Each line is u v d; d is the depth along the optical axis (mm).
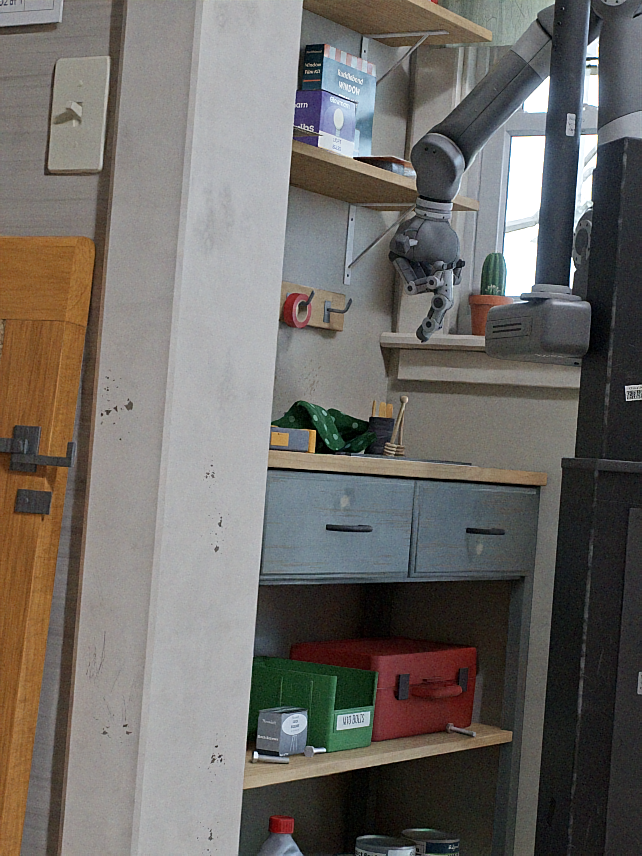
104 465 1882
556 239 2858
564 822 2803
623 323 2824
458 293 3864
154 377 1865
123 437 1874
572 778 2791
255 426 1977
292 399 3604
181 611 1886
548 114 2877
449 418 3817
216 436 1920
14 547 1889
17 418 1908
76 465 1925
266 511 2881
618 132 2989
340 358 3739
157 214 1869
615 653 2805
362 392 3815
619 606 2807
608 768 2803
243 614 1977
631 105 2984
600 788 2800
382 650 3454
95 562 1882
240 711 1982
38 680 1888
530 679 3697
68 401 1903
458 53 3839
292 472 2943
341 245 3719
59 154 1950
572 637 2826
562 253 2859
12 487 1900
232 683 1967
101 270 1921
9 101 1995
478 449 3780
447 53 3848
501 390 3761
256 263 1962
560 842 2811
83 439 1922
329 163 3261
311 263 3634
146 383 1866
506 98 3109
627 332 2826
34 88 1979
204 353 1895
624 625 2807
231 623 1960
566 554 2868
